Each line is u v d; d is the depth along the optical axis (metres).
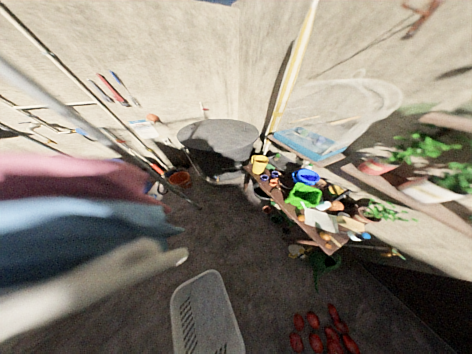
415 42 0.430
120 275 0.176
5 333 0.119
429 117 0.383
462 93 0.404
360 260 1.118
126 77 1.000
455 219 0.449
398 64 0.479
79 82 0.917
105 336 0.836
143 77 1.043
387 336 0.848
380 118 0.550
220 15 0.942
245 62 1.168
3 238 0.162
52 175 0.221
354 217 0.773
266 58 0.957
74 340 0.823
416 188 0.491
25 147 1.091
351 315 0.917
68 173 0.231
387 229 0.798
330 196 0.928
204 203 1.632
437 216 0.458
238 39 1.104
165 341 0.823
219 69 1.232
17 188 0.216
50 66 0.809
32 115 0.943
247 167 1.175
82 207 0.185
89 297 0.168
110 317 0.898
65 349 0.797
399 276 0.895
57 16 0.688
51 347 0.802
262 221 1.455
